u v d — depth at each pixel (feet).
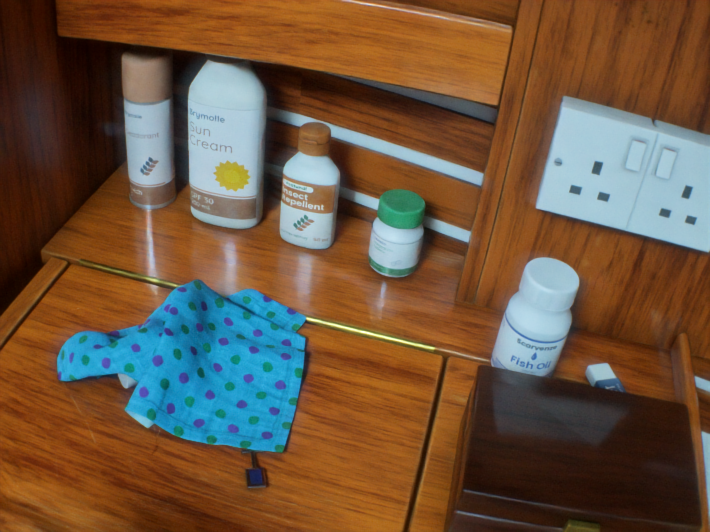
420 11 1.659
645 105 1.636
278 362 1.834
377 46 1.734
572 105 1.626
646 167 1.638
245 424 1.706
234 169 2.171
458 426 1.767
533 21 1.597
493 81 1.712
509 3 1.809
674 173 1.624
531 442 1.469
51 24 1.895
